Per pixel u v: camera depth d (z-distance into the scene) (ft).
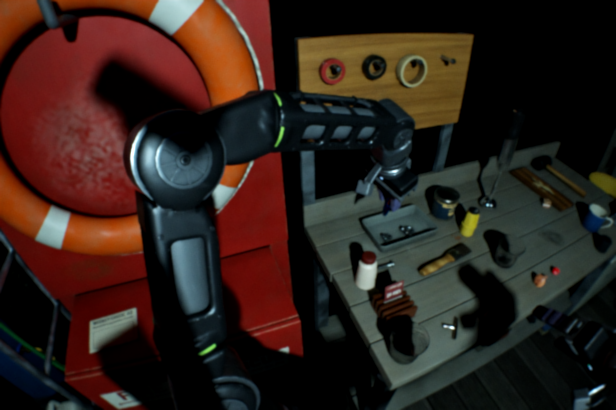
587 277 4.261
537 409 4.038
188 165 0.936
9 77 1.607
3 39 1.274
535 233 3.336
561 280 2.779
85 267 2.706
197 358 1.113
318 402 4.581
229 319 2.741
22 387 3.202
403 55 2.673
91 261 2.694
